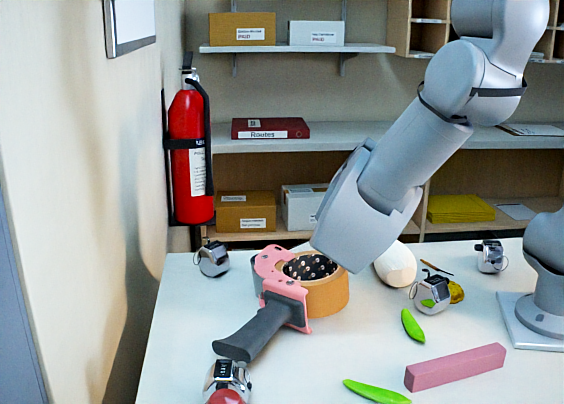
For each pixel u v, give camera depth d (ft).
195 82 3.982
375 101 7.323
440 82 1.479
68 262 1.578
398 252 2.417
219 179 7.460
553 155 7.839
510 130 6.810
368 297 2.395
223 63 6.938
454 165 7.734
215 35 5.882
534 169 7.892
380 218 1.739
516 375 1.827
